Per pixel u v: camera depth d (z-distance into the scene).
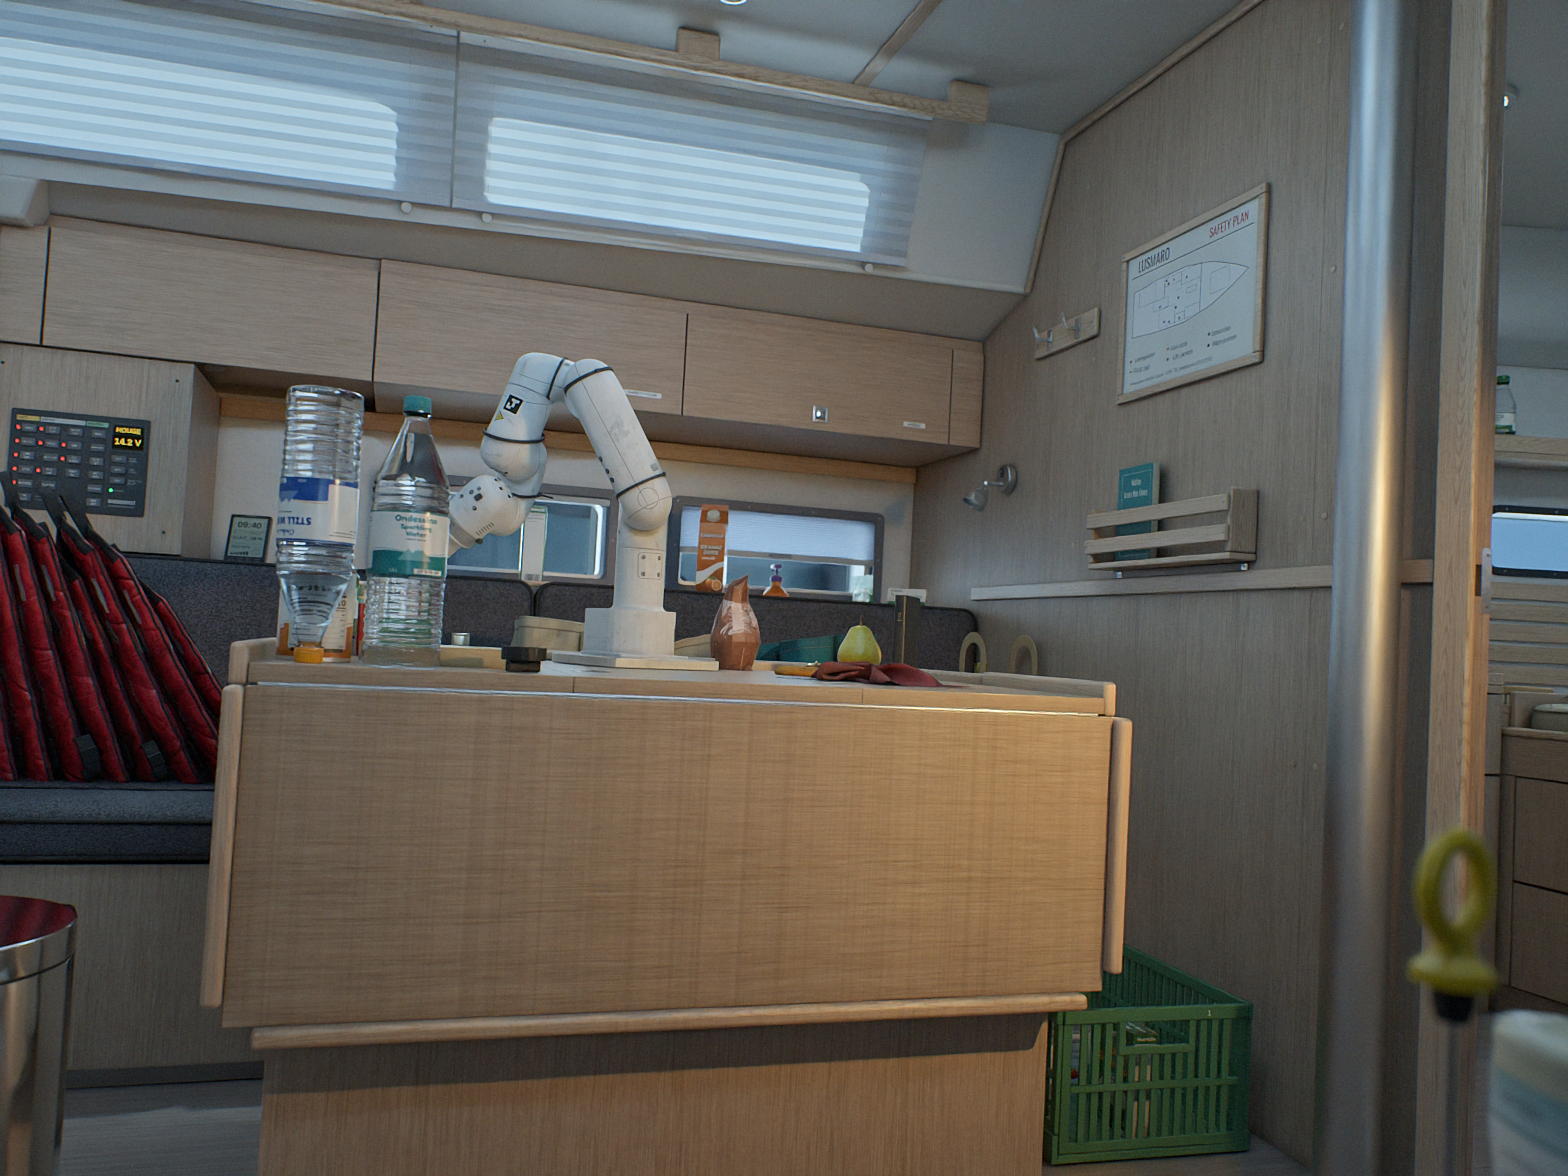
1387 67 1.716
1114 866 1.563
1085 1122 1.962
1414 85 1.722
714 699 1.441
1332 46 1.961
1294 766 1.942
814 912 1.452
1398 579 1.695
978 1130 1.581
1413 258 1.773
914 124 2.665
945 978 1.503
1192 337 2.261
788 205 2.671
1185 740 2.213
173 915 1.959
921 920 1.495
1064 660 2.633
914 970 1.490
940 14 2.273
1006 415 2.962
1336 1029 1.677
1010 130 2.739
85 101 2.307
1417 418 1.748
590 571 3.453
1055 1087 1.818
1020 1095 1.601
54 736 2.112
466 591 2.643
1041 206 2.822
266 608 2.512
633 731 1.390
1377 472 1.692
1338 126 1.937
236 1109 1.864
